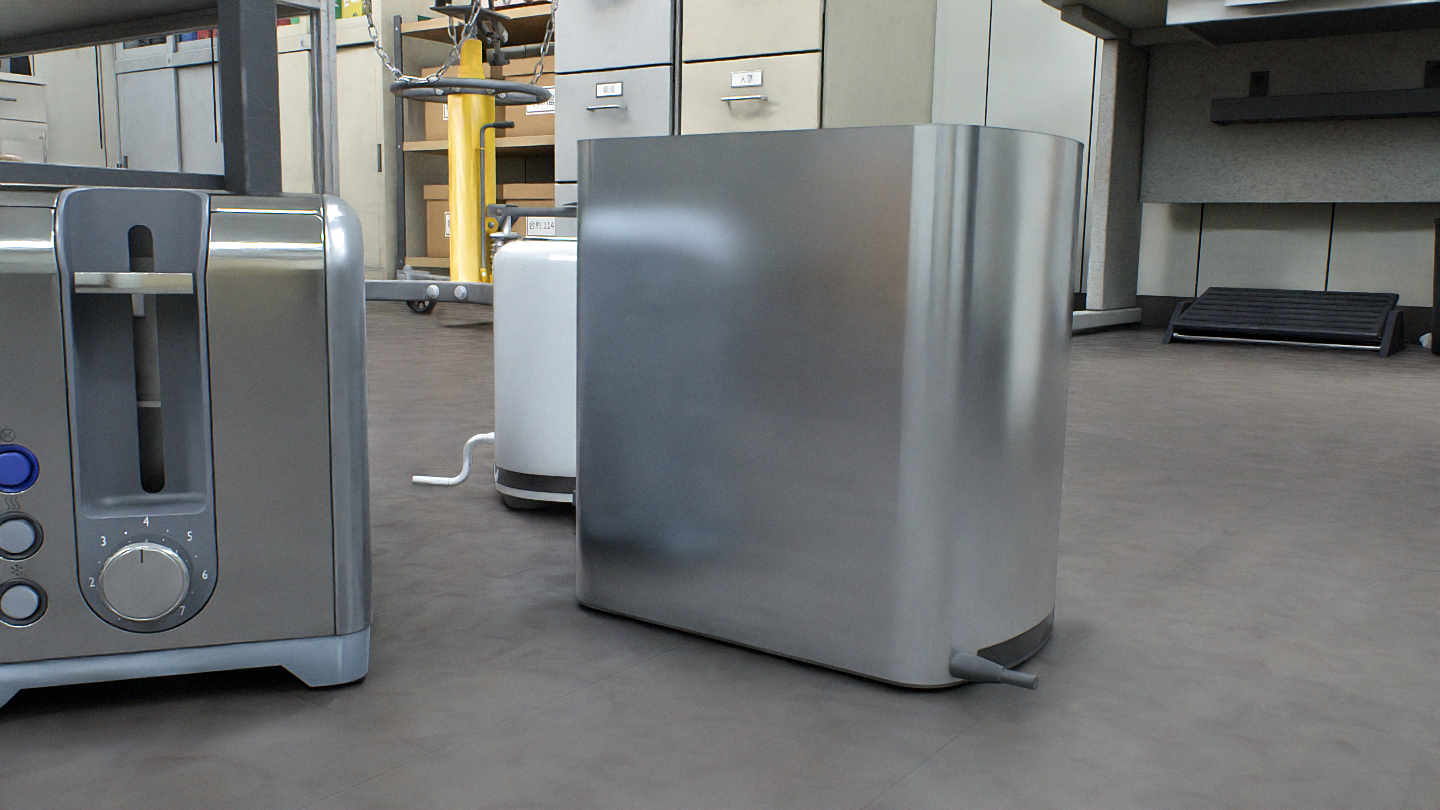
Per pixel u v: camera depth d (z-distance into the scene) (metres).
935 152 0.474
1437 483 1.012
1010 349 0.502
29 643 0.455
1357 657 0.567
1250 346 2.485
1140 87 2.903
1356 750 0.460
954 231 0.478
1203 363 2.077
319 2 2.857
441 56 4.321
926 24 3.331
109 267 0.467
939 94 3.402
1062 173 0.518
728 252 0.535
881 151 0.486
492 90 2.497
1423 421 1.395
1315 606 0.649
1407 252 2.765
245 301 0.463
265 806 0.397
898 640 0.506
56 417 0.447
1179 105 2.892
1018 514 0.522
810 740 0.459
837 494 0.516
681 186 0.546
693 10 3.120
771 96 3.008
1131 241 2.969
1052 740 0.464
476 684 0.510
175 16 3.197
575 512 0.674
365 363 0.492
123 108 5.131
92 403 0.469
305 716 0.472
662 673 0.527
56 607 0.457
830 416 0.514
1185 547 0.773
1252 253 2.961
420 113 4.270
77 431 0.450
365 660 0.509
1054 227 0.517
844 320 0.504
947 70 3.380
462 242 2.546
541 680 0.516
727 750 0.448
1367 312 2.406
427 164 4.319
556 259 0.797
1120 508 0.887
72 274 0.455
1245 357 2.216
